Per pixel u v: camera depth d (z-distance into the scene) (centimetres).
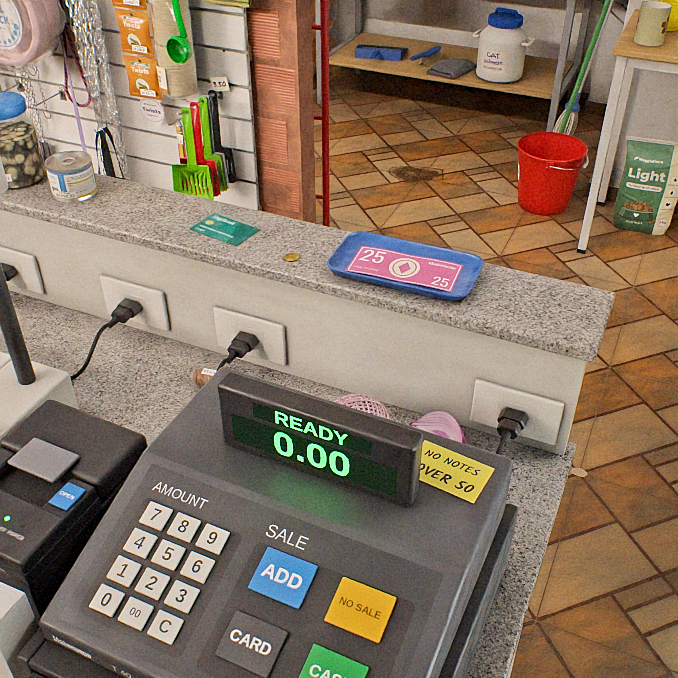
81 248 121.1
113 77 247.9
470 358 102.3
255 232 113.0
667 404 248.7
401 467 70.7
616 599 194.2
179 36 212.3
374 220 337.8
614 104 280.0
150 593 70.7
